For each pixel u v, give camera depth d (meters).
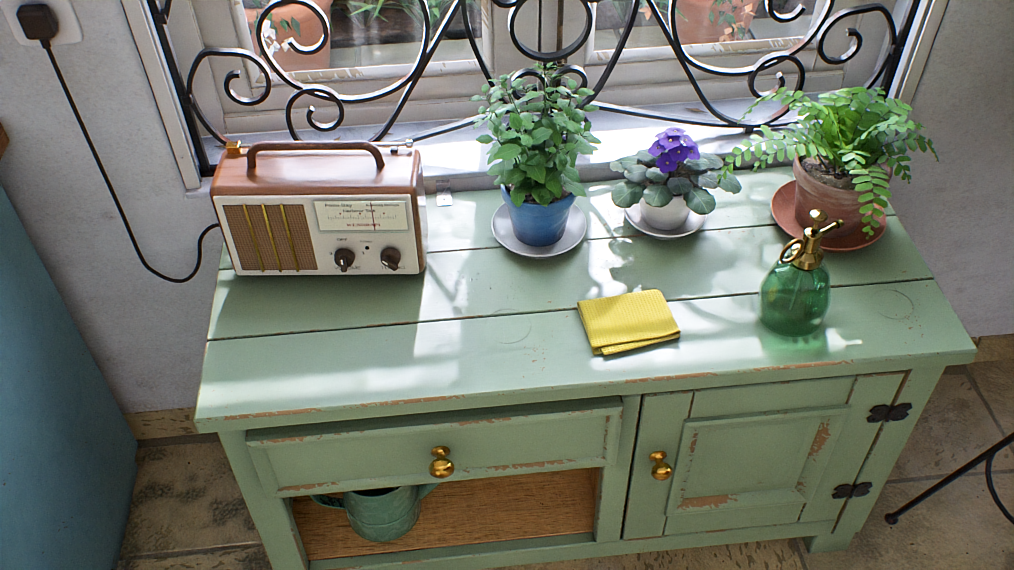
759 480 1.407
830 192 1.247
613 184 1.426
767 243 1.328
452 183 1.436
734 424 1.302
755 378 1.177
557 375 1.162
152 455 1.770
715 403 1.250
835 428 1.311
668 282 1.276
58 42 1.192
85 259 1.471
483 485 1.574
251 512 1.322
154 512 1.684
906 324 1.215
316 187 1.175
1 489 1.211
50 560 1.334
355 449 1.205
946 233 1.634
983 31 1.338
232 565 1.608
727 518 1.481
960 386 1.860
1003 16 1.323
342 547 1.497
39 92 1.251
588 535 1.505
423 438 1.204
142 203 1.402
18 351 1.287
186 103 1.318
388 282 1.283
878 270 1.286
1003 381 1.868
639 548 1.523
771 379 1.182
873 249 1.316
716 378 1.168
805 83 1.529
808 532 1.542
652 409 1.244
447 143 1.461
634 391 1.170
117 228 1.432
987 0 1.301
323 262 1.256
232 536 1.647
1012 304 1.796
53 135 1.301
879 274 1.281
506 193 1.260
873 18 1.454
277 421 1.138
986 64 1.380
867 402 1.284
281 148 1.178
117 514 1.599
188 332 1.615
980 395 1.846
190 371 1.689
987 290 1.758
